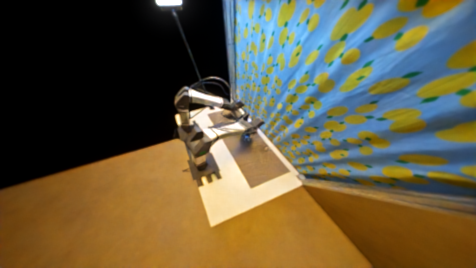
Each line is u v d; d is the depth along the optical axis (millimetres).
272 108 579
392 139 240
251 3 378
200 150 310
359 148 310
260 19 379
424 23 153
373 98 231
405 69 179
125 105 884
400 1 156
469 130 163
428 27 150
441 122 177
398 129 221
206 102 515
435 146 193
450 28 137
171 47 648
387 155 256
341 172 389
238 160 709
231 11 456
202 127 884
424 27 153
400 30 171
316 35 263
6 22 405
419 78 175
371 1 177
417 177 227
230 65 681
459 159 181
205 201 573
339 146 354
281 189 605
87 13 447
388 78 199
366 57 214
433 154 199
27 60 501
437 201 195
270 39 375
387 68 194
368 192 300
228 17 470
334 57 254
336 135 345
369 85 223
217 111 999
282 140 642
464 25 131
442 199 193
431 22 148
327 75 279
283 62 378
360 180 350
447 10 137
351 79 249
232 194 592
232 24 497
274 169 672
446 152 186
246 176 648
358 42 208
